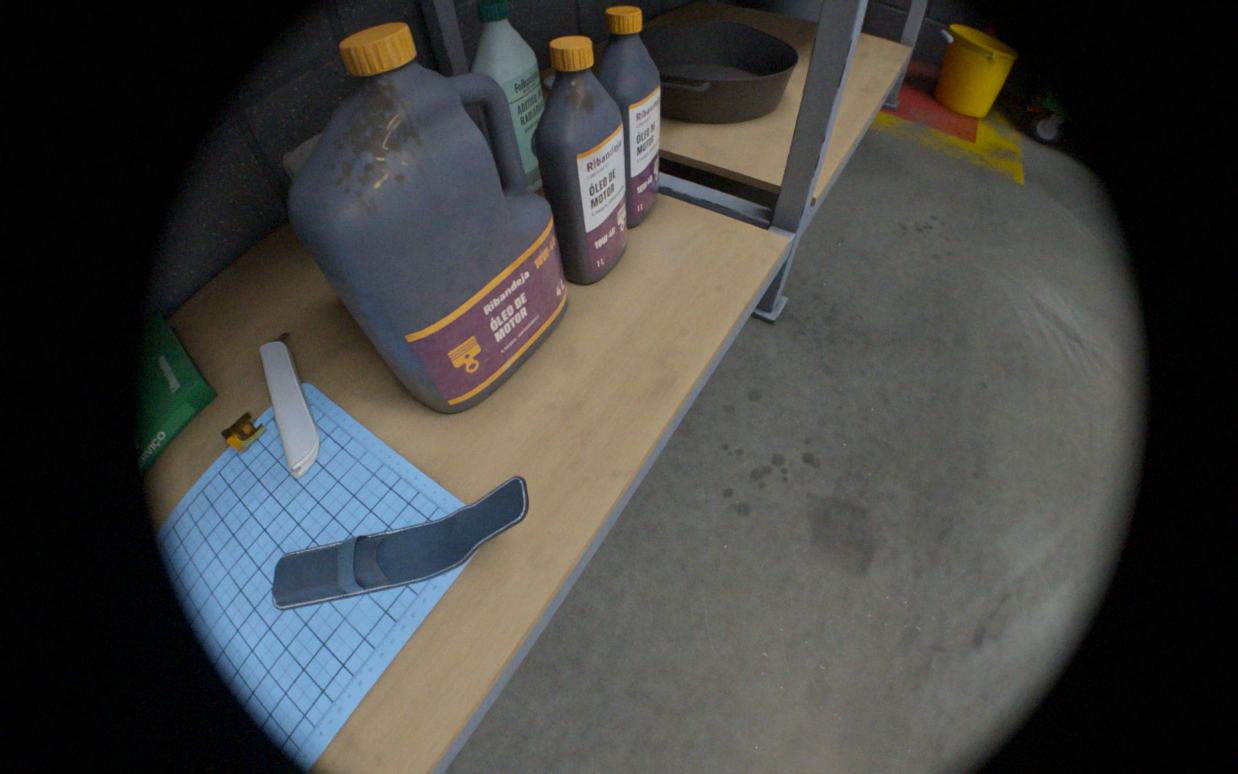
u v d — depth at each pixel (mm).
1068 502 558
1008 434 623
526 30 873
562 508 380
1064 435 619
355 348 485
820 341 728
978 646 465
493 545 362
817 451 615
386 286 295
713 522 561
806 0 1327
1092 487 567
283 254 590
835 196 968
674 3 1251
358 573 328
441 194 286
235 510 372
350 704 289
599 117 401
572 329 495
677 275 543
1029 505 559
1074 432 621
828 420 643
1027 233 911
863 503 571
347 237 258
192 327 514
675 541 549
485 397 438
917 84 1397
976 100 1215
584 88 378
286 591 320
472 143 293
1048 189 1035
